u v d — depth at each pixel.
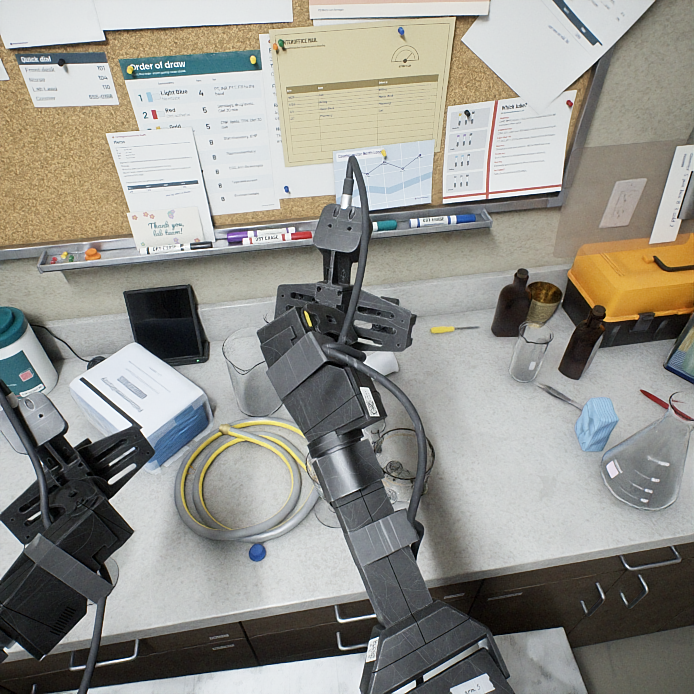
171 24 0.769
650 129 1.037
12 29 0.743
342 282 0.509
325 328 0.442
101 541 0.445
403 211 1.047
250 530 0.857
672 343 1.197
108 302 1.118
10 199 0.917
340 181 0.990
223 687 0.739
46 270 0.956
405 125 0.936
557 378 1.125
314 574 0.837
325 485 0.401
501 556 0.854
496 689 0.365
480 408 1.070
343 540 0.876
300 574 0.837
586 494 0.931
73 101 0.824
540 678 0.743
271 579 0.832
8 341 0.985
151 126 0.869
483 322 1.254
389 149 0.961
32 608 0.407
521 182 1.038
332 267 0.494
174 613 0.797
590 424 0.962
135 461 0.575
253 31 0.797
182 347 1.151
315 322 0.438
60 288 1.074
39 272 1.041
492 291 1.248
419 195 1.033
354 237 0.484
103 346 1.173
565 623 1.239
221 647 0.965
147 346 1.139
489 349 1.189
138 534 0.887
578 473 0.961
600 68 0.908
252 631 0.933
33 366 1.052
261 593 0.817
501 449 1.000
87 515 0.439
